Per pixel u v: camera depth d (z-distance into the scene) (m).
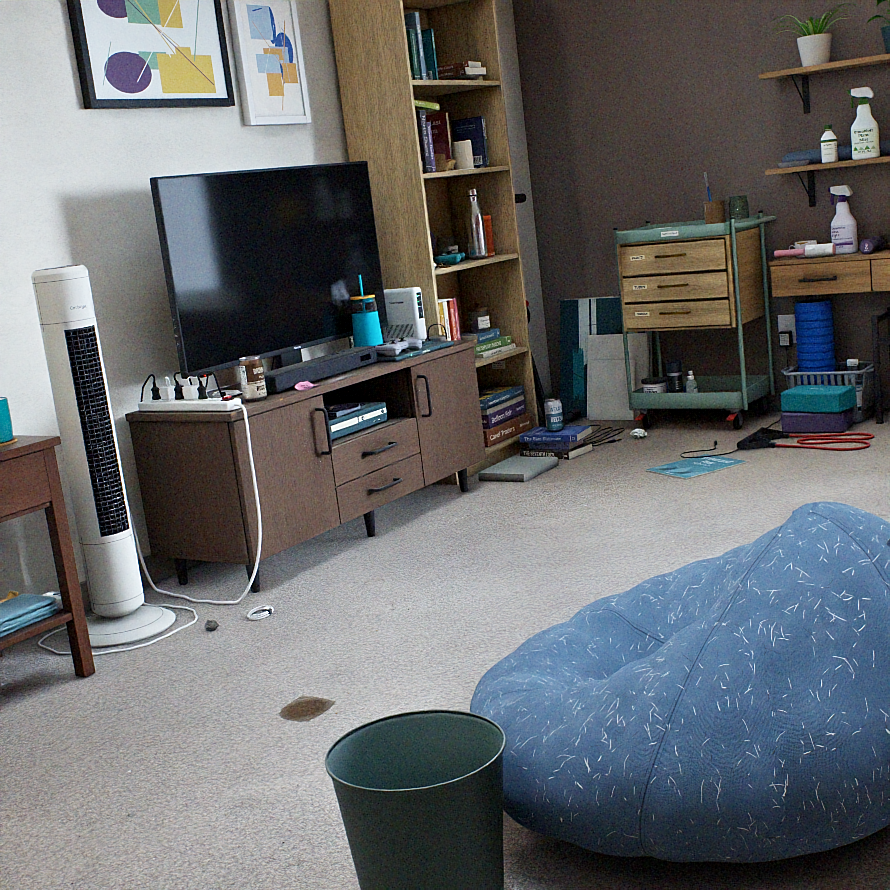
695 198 5.101
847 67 4.589
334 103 4.379
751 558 2.159
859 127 4.526
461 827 1.674
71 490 3.202
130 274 3.628
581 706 1.837
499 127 4.732
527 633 2.929
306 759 2.400
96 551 3.207
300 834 2.116
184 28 3.756
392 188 4.344
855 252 4.703
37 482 2.851
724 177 5.015
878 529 1.902
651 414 5.302
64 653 3.168
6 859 2.151
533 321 5.535
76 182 3.464
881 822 1.730
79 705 2.814
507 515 3.990
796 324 4.793
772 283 4.778
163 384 3.740
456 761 1.872
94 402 3.149
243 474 3.359
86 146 3.490
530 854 1.966
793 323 4.993
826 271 4.655
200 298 3.567
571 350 5.467
